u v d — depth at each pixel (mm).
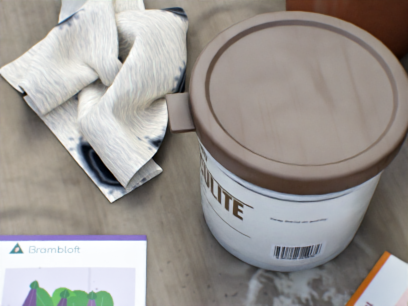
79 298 466
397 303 470
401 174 521
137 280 475
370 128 421
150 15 548
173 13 561
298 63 443
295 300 472
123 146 498
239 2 597
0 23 579
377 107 428
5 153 520
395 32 534
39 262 478
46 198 504
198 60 439
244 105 426
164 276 478
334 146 414
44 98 521
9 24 579
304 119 423
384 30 529
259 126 419
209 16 589
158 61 525
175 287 474
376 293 474
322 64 443
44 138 527
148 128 524
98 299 466
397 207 508
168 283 475
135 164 496
